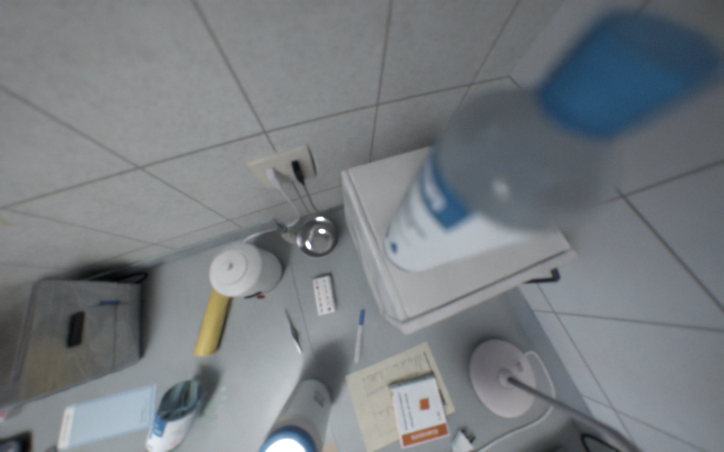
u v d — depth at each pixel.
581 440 0.369
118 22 0.132
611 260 0.263
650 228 0.219
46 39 0.127
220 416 0.387
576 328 0.338
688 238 0.194
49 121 0.167
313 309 0.462
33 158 0.188
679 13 0.159
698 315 0.202
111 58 0.147
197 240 0.462
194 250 0.486
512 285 0.251
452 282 0.252
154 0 0.129
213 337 0.409
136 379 0.406
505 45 0.257
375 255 0.265
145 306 0.459
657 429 0.265
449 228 0.105
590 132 0.055
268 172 0.311
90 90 0.159
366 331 0.446
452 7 0.195
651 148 0.200
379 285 0.306
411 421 0.371
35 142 0.177
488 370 0.399
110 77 0.157
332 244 0.512
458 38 0.228
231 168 0.298
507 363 0.402
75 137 0.185
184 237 0.429
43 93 0.150
